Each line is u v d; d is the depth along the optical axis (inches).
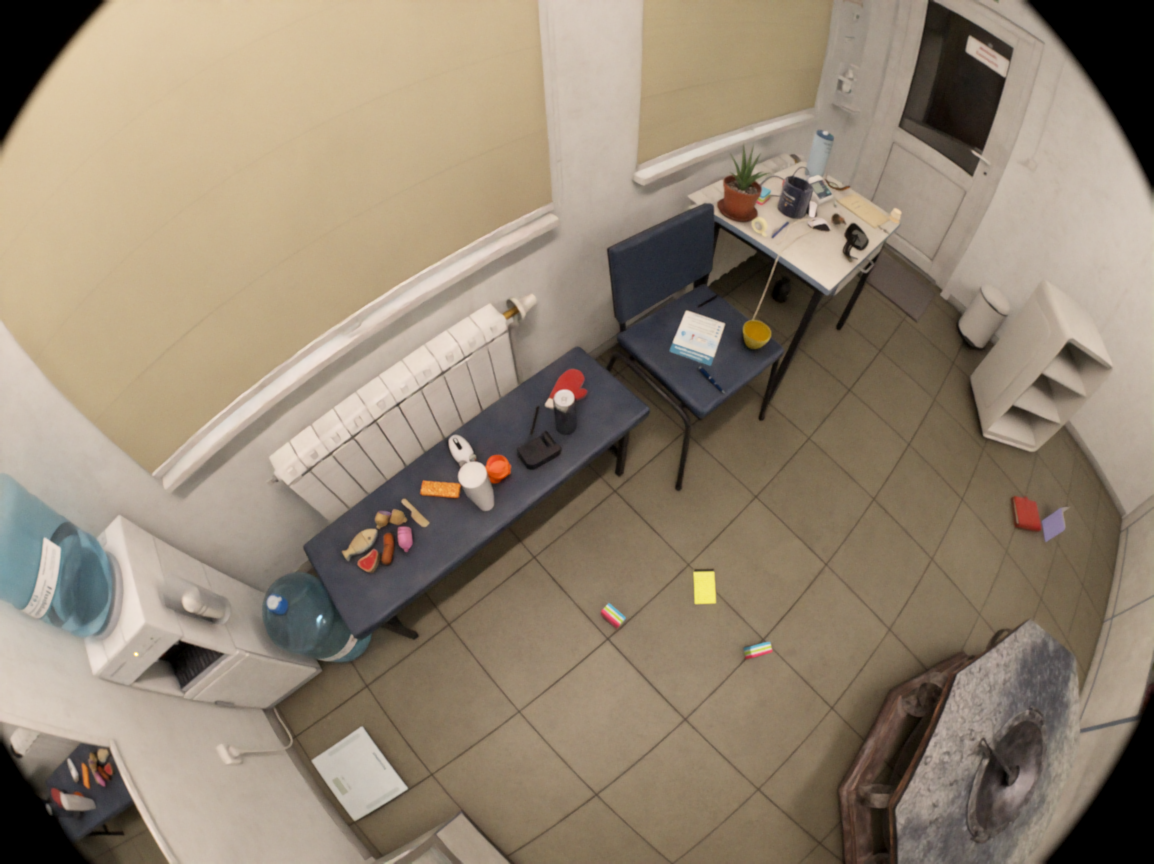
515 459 57.85
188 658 39.98
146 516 39.37
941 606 60.72
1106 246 41.57
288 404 46.96
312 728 56.56
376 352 51.51
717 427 78.91
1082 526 62.24
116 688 28.22
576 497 73.88
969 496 69.64
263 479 50.75
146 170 20.38
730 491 73.26
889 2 50.89
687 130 57.34
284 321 39.44
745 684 58.90
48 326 19.76
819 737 53.71
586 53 39.51
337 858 40.11
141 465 35.83
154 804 21.13
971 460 73.19
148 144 19.05
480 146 40.75
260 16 18.02
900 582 63.72
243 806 34.02
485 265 51.29
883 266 99.76
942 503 69.55
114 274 23.28
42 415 22.93
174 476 38.56
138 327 27.86
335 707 58.44
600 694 59.59
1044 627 54.11
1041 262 62.99
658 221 70.18
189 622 36.14
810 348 86.84
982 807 29.66
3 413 18.30
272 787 42.31
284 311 38.75
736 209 60.24
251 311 36.06
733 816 49.35
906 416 78.63
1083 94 24.51
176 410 35.59
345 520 54.58
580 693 59.77
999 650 39.75
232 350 36.97
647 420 80.03
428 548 52.74
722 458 76.10
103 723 22.49
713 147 62.97
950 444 75.19
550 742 56.51
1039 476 69.88
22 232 13.08
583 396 61.33
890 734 49.68
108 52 10.28
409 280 46.73
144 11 10.08
